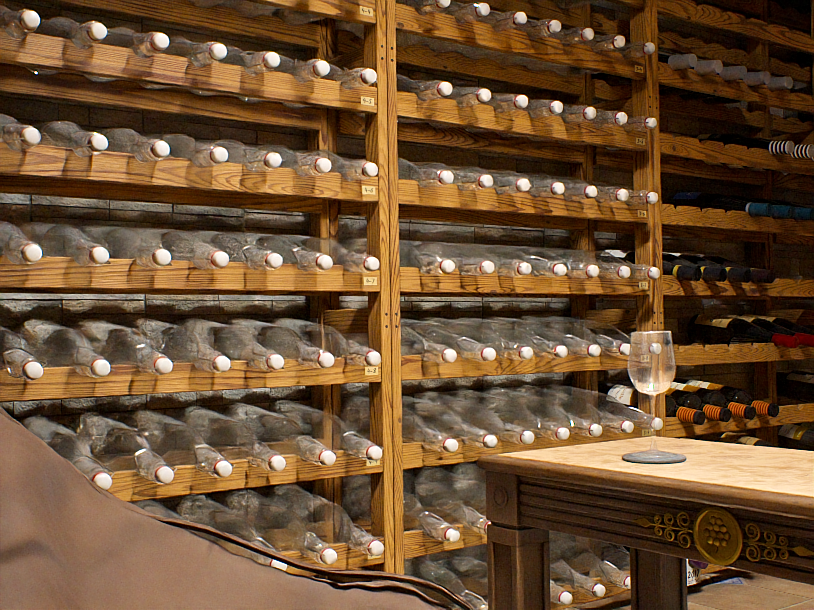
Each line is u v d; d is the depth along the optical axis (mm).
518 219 2267
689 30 2773
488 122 1969
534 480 1500
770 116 2870
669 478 1312
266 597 1060
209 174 1613
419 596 1116
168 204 1854
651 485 1305
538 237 2412
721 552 1236
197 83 1604
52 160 1465
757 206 2447
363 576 1101
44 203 1719
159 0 1770
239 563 1081
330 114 1987
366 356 1706
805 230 2611
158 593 980
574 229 2374
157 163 1561
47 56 1465
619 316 2315
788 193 3035
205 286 1603
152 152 1496
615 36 2107
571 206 2100
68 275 1475
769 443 2646
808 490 1188
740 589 2322
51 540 897
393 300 1818
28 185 1628
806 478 1280
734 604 2199
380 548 1702
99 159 1506
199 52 1558
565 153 2361
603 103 2354
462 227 2273
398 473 1815
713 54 2706
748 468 1377
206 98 1819
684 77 2333
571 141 2122
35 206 1712
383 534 1799
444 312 2231
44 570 842
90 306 1763
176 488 1566
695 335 2678
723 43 2860
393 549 1804
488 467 1559
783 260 3012
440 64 2144
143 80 1555
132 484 1524
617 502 1372
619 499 1370
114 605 917
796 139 2762
